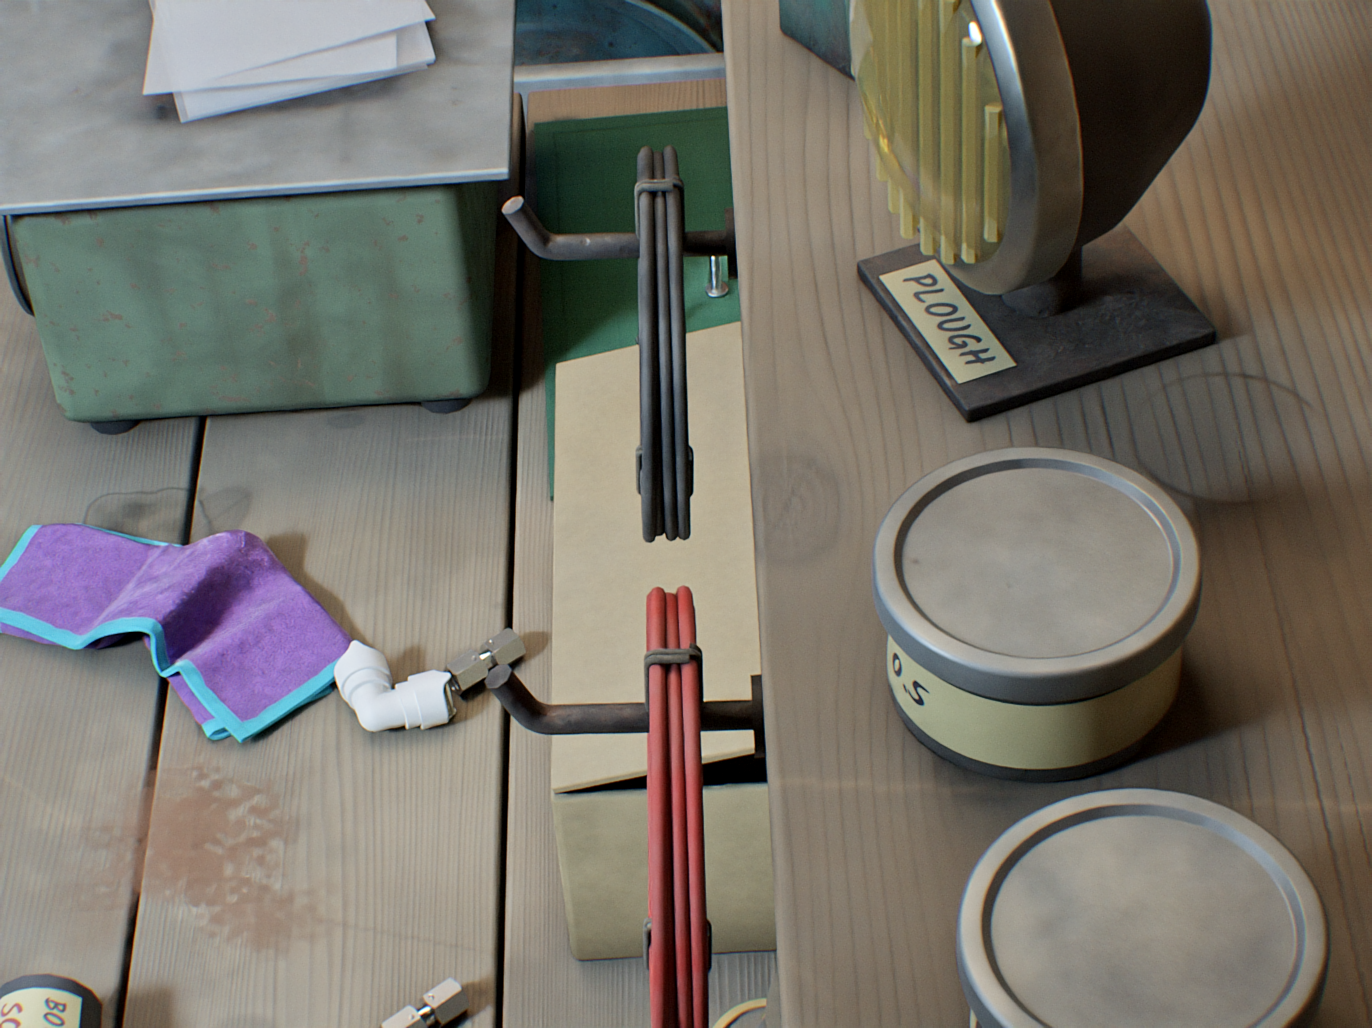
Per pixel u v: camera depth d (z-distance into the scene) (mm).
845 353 797
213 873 1270
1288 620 711
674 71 2234
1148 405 772
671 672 754
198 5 1458
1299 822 664
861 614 724
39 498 1458
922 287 806
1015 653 657
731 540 1220
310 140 1364
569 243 915
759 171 860
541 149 1632
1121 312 792
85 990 1182
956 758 682
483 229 1470
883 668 710
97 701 1352
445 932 1236
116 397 1458
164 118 1387
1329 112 860
